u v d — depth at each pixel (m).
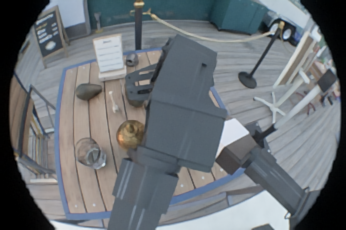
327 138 1.619
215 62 0.134
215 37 2.327
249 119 1.519
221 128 0.120
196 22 2.554
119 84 0.587
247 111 1.572
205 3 2.231
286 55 2.750
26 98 0.572
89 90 0.489
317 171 1.254
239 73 1.859
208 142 0.114
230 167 0.197
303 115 1.750
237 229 0.366
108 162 0.425
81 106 0.508
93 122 0.485
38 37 1.120
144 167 0.100
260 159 0.193
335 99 2.527
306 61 1.045
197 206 1.010
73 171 0.381
